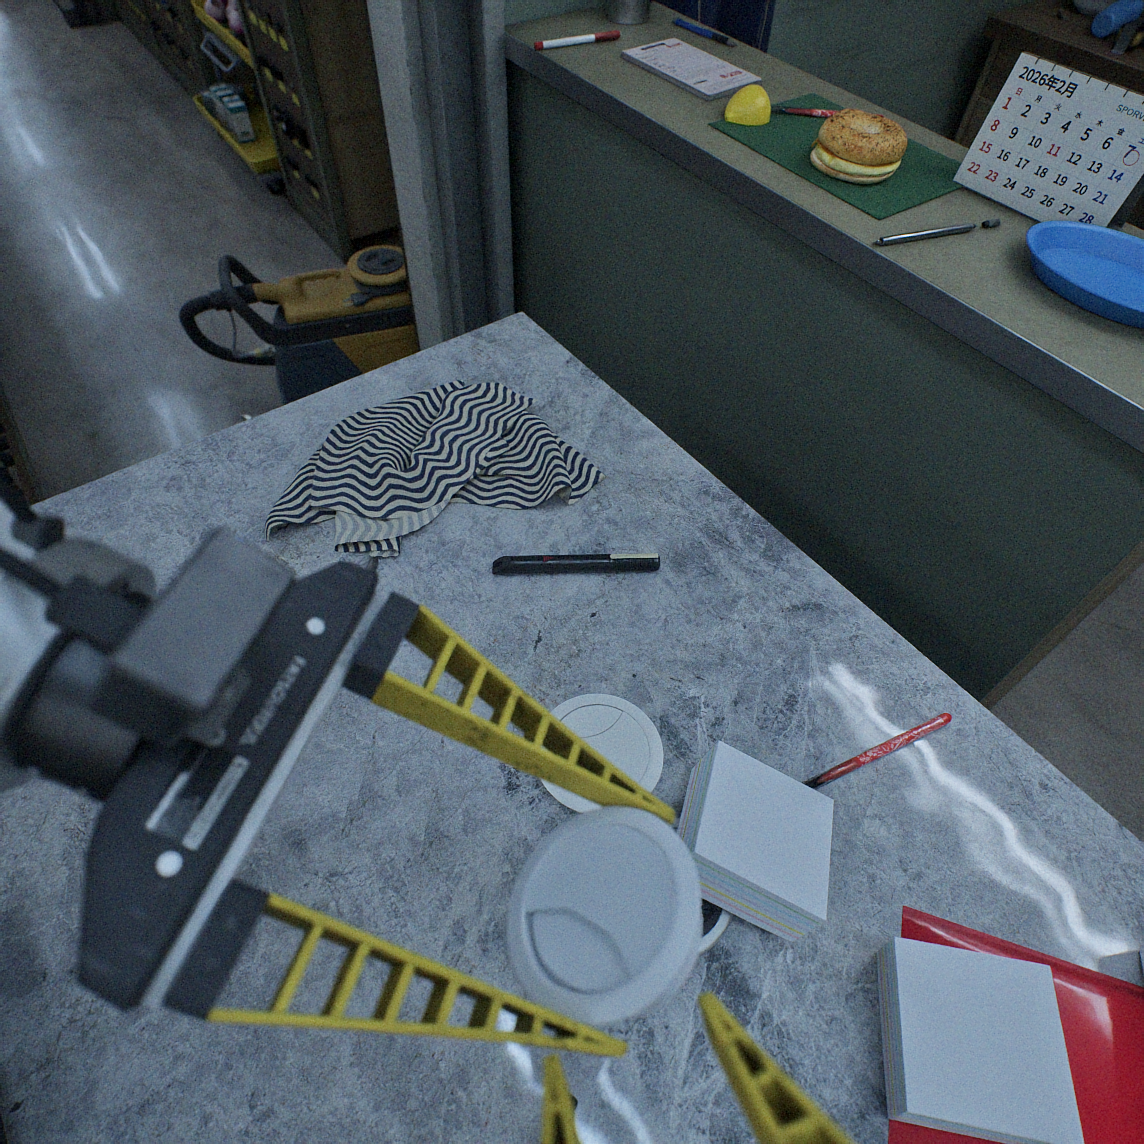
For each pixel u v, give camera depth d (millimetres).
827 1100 445
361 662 258
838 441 993
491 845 529
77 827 529
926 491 910
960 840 541
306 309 1694
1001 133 852
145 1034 455
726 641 639
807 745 583
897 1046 436
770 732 588
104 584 214
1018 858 535
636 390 1342
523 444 753
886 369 879
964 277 780
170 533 693
